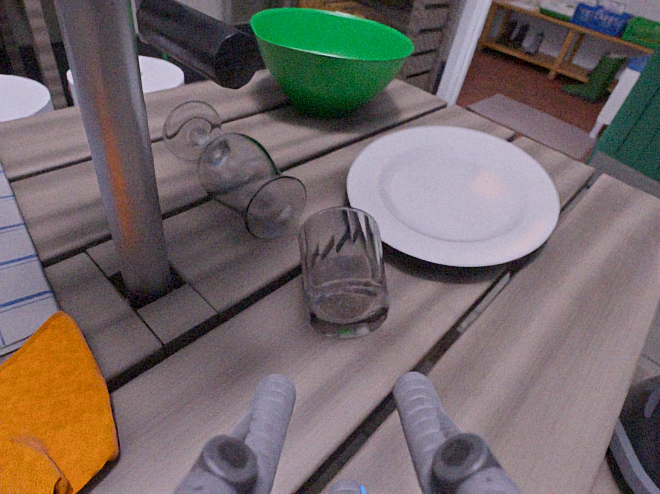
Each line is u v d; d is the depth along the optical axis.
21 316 0.305
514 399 0.324
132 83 0.239
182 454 0.258
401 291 0.395
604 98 3.537
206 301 0.353
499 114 2.825
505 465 0.283
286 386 0.138
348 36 0.728
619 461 0.567
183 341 0.330
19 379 0.268
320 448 0.274
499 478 0.085
